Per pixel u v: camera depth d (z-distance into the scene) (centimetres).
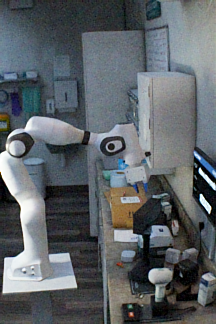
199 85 194.1
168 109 204.3
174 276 174.1
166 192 283.1
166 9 257.9
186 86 201.2
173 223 223.4
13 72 541.0
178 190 251.9
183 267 169.8
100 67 370.7
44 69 536.9
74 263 371.7
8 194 539.7
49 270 187.9
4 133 542.1
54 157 559.6
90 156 388.1
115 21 516.6
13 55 536.5
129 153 173.6
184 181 234.9
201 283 153.0
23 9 523.2
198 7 169.2
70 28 523.3
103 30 520.3
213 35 164.9
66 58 531.3
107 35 364.3
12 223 472.5
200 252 190.0
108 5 513.2
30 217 172.5
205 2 170.9
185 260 175.5
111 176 308.8
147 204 181.6
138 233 171.4
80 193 559.9
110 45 365.9
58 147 523.7
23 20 526.2
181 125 205.3
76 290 325.7
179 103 203.2
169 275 147.8
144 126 227.1
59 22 522.9
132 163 175.2
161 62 286.3
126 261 196.9
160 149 208.8
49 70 536.6
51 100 534.7
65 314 292.8
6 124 541.4
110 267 193.4
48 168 563.4
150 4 310.0
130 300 163.7
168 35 258.4
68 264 197.1
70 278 183.8
